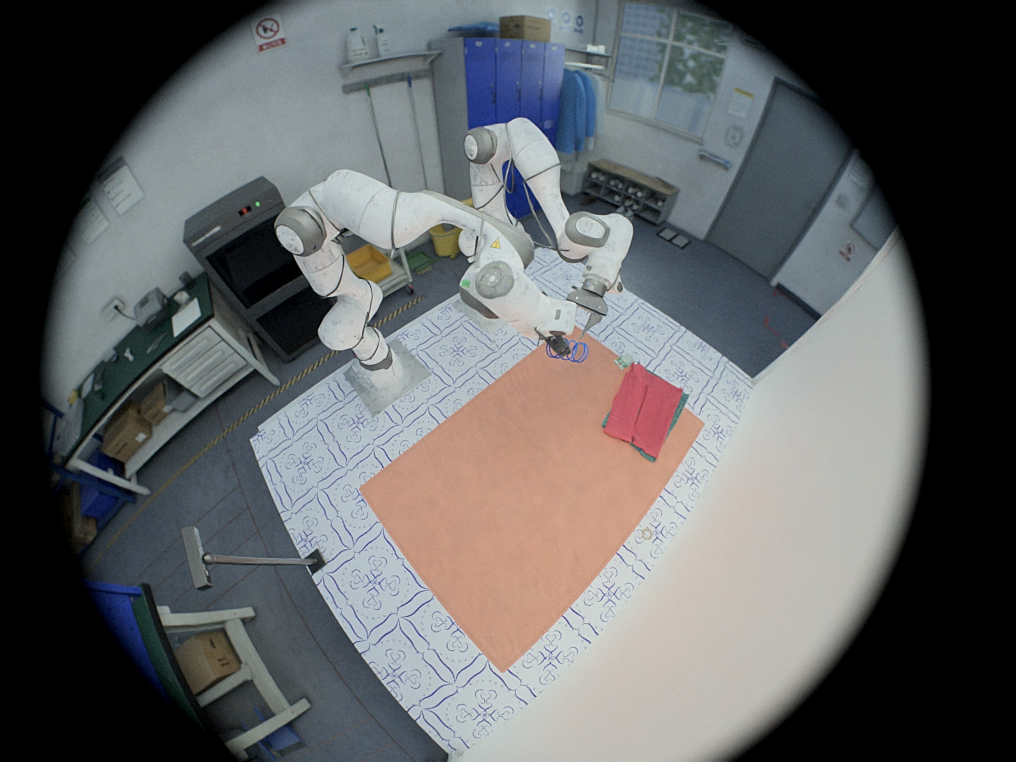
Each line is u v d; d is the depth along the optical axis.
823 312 2.156
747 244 2.558
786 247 2.202
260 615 1.175
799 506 0.371
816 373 0.579
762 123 1.585
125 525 1.326
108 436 1.233
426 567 0.748
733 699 0.196
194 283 1.460
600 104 2.257
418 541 0.786
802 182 1.660
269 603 1.217
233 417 1.831
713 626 0.350
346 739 0.858
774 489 0.481
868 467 0.250
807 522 0.326
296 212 0.430
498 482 0.873
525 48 1.515
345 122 1.571
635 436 0.913
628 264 2.612
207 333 1.345
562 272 1.400
